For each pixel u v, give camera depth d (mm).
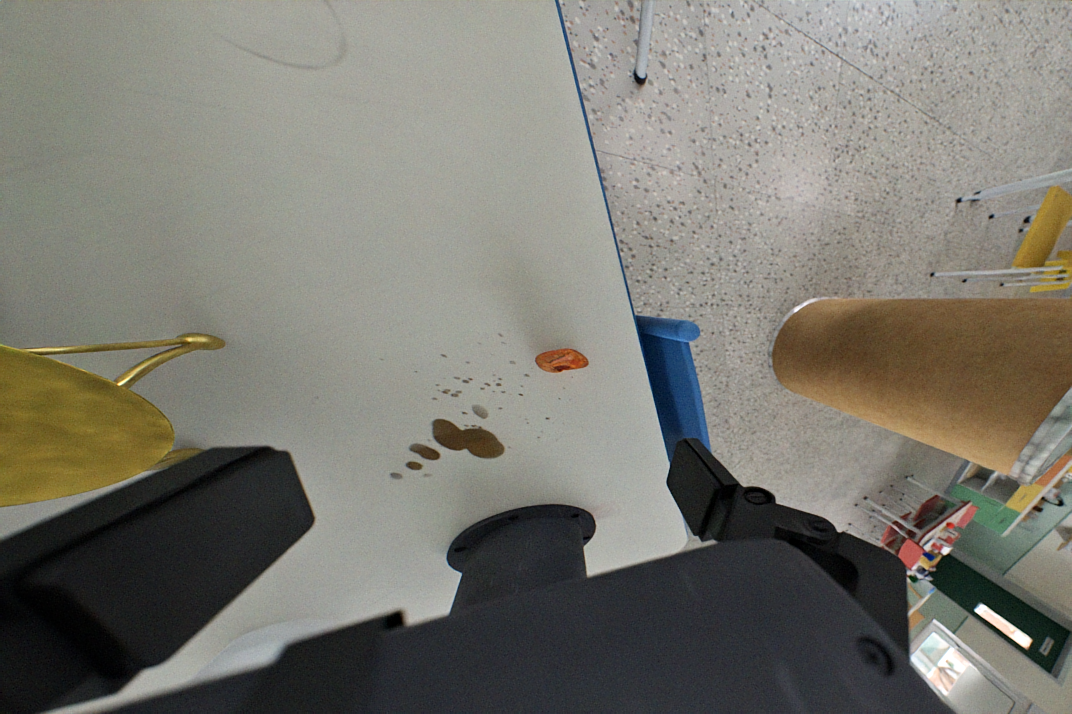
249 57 125
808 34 687
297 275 158
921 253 1303
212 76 123
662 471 371
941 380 624
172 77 119
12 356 102
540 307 221
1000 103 1103
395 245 170
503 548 259
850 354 814
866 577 71
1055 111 1293
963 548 4721
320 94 137
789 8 646
